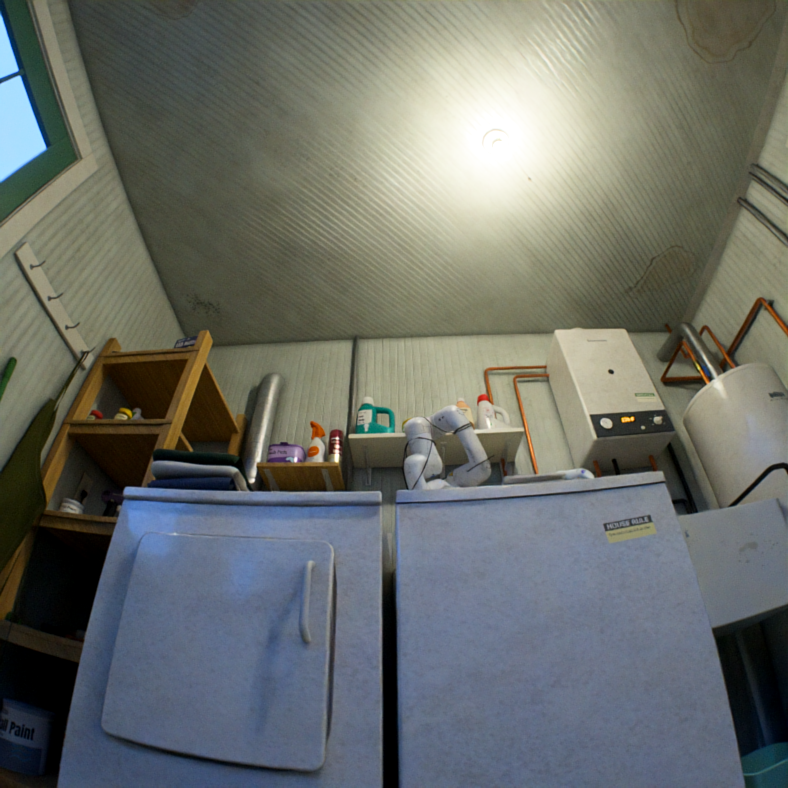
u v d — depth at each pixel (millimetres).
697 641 709
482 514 963
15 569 1018
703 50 1285
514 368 2252
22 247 1147
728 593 928
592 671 707
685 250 2027
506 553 896
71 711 647
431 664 748
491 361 2344
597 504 957
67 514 1132
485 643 769
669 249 2031
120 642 750
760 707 949
